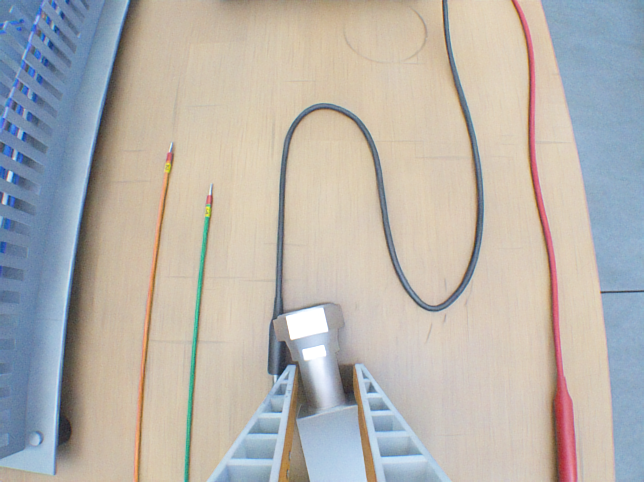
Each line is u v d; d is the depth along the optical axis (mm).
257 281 203
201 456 182
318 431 157
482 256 206
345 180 217
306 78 234
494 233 210
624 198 1143
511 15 248
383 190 212
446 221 211
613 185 1154
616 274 1083
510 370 192
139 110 229
